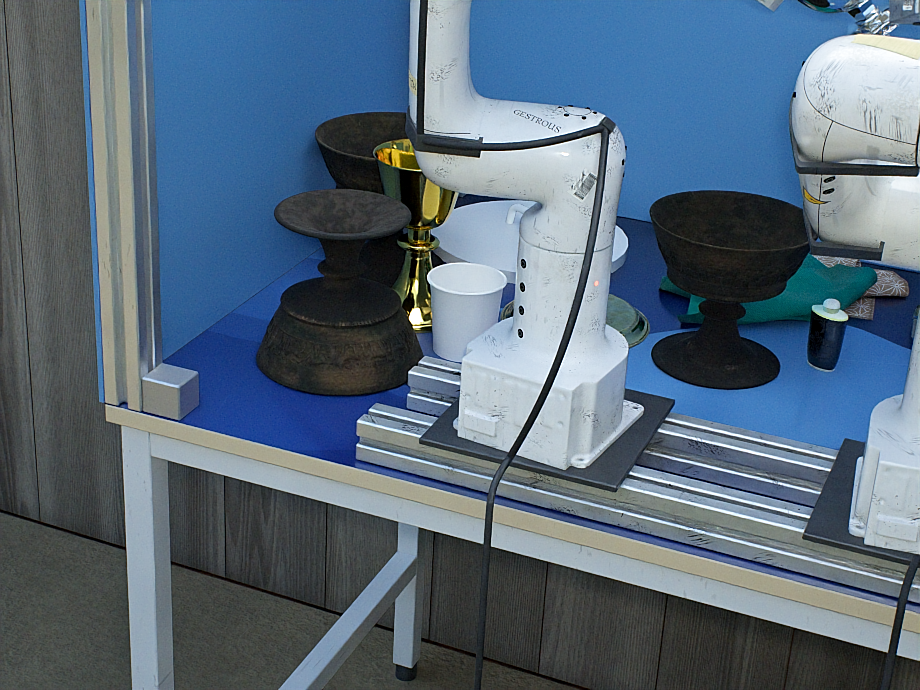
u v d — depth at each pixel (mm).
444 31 1268
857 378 1660
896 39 1057
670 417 1474
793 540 1316
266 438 1484
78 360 2583
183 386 1497
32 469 2716
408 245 1699
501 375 1363
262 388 1573
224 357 1629
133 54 1379
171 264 1591
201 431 1496
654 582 1380
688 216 1677
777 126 1924
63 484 2700
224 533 2596
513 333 1404
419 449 1424
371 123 1864
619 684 2391
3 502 2773
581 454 1378
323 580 2548
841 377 1661
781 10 1871
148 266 1479
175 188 1568
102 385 1521
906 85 1034
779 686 2280
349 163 1736
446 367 1543
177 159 1560
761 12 1881
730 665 2300
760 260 1548
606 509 1374
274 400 1552
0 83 2437
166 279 1588
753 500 1348
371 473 1440
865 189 1208
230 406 1536
